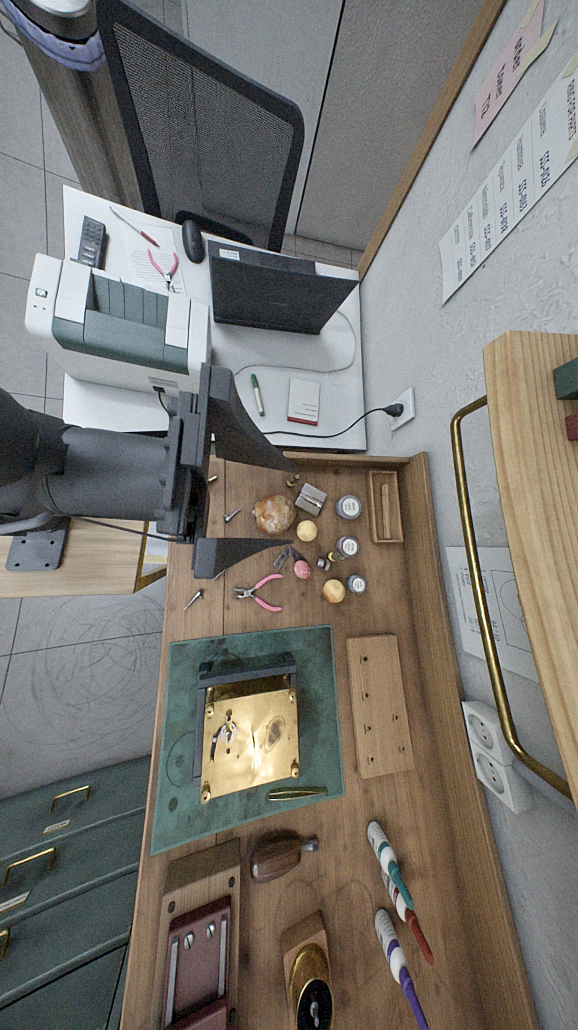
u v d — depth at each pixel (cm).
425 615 62.7
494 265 53.2
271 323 85.0
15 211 148.9
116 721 124.8
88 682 124.5
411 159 76.3
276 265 89.4
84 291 61.3
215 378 14.4
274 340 87.6
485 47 60.5
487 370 26.0
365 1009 53.4
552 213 45.9
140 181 83.0
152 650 131.1
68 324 58.9
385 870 52.3
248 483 62.0
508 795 47.0
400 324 76.9
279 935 51.8
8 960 73.7
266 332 87.3
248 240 93.7
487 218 55.2
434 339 64.9
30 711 119.5
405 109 145.7
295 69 133.9
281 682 51.8
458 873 59.4
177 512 13.5
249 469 62.6
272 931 51.6
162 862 49.3
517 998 51.5
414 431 69.6
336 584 58.6
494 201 54.4
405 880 57.4
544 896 48.2
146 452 15.2
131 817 98.1
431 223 68.8
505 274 51.2
